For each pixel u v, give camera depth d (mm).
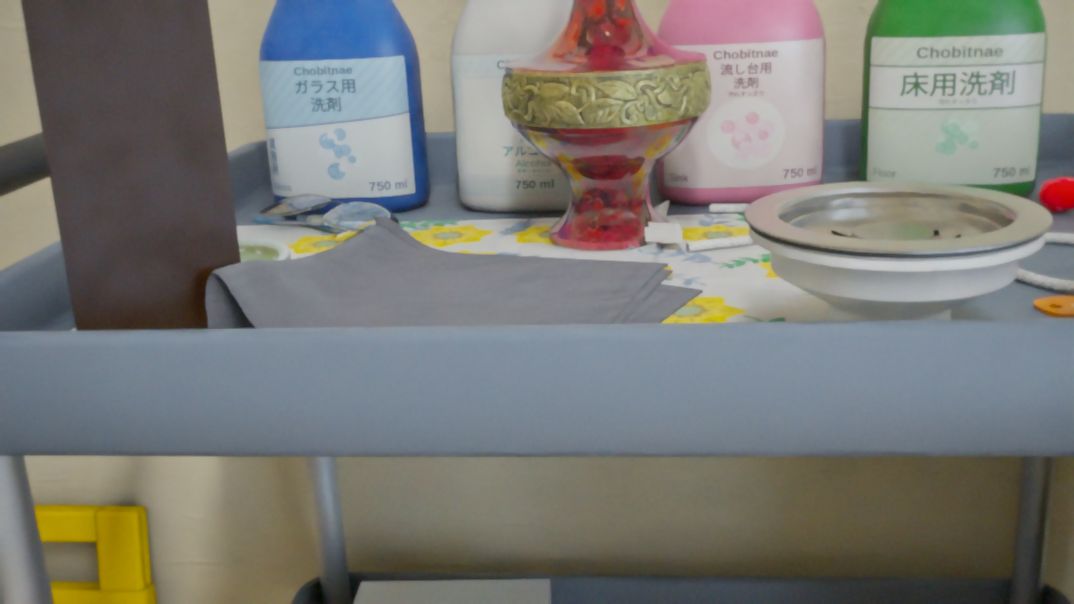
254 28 877
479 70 716
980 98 686
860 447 408
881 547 955
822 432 408
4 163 616
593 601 940
